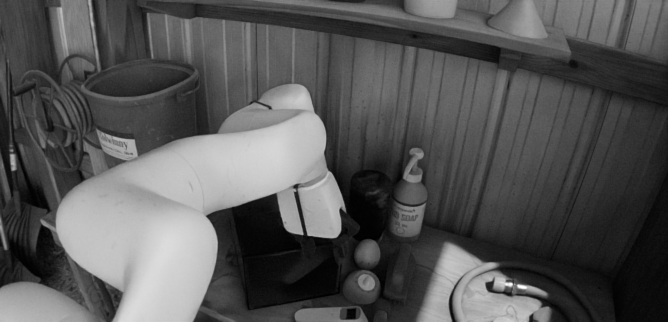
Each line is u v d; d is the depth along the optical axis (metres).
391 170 1.221
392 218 1.079
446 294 0.949
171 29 1.307
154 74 1.259
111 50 1.202
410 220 1.056
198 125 1.466
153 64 1.253
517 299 0.932
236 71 1.272
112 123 1.043
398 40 0.988
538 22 0.713
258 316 0.878
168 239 0.296
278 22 1.095
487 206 1.128
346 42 1.091
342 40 1.089
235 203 0.460
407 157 1.164
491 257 1.057
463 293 0.951
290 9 0.824
